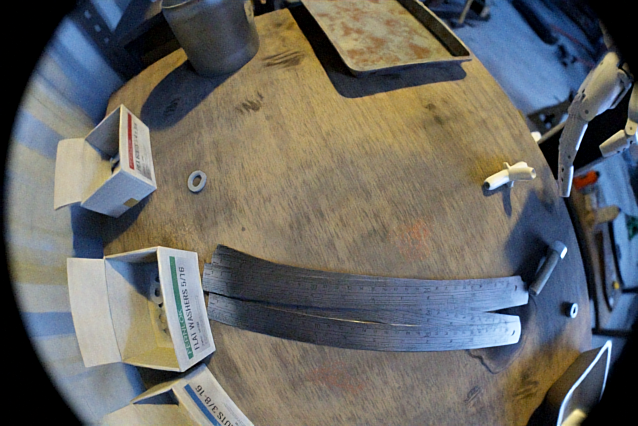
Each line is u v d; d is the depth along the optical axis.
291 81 0.246
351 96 0.241
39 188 0.126
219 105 0.238
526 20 1.887
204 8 0.151
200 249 0.199
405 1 0.286
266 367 0.175
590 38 2.335
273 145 0.225
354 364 0.178
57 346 0.090
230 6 0.169
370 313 0.187
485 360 0.175
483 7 1.394
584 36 2.459
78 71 0.195
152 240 0.199
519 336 0.179
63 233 0.161
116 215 0.199
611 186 1.251
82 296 0.105
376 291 0.190
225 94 0.242
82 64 0.201
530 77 1.482
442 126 0.235
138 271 0.179
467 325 0.183
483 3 1.391
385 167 0.221
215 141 0.226
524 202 0.217
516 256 0.202
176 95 0.244
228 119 0.233
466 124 0.238
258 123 0.231
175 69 0.257
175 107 0.239
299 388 0.171
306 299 0.187
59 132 0.151
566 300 0.187
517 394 0.159
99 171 0.187
